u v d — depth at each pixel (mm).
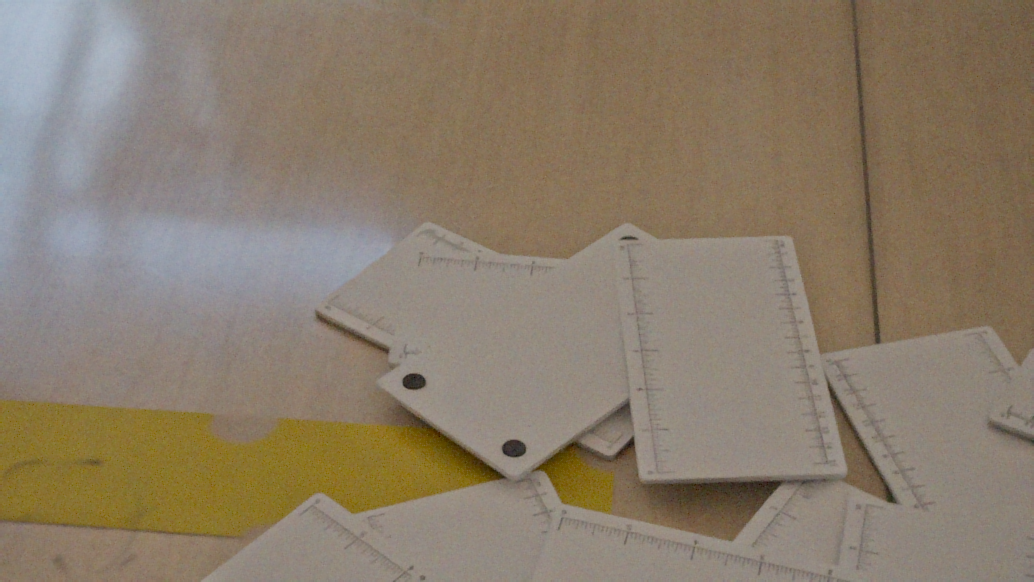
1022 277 948
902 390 878
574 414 856
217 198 990
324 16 1123
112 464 844
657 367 875
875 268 952
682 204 990
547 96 1063
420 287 925
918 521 806
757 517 810
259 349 903
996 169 1015
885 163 1018
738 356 880
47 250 957
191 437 857
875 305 931
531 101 1059
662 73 1081
